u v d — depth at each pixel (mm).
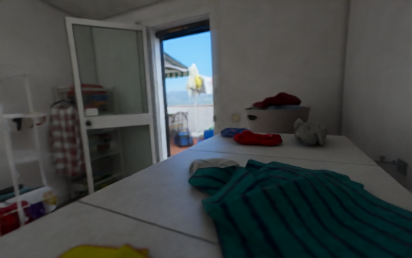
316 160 586
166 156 2712
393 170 725
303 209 291
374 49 947
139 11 2335
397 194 377
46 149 2284
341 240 258
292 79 1730
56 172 2282
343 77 1567
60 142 2272
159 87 2539
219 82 2027
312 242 242
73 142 2177
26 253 268
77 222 328
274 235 239
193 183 432
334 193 338
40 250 271
